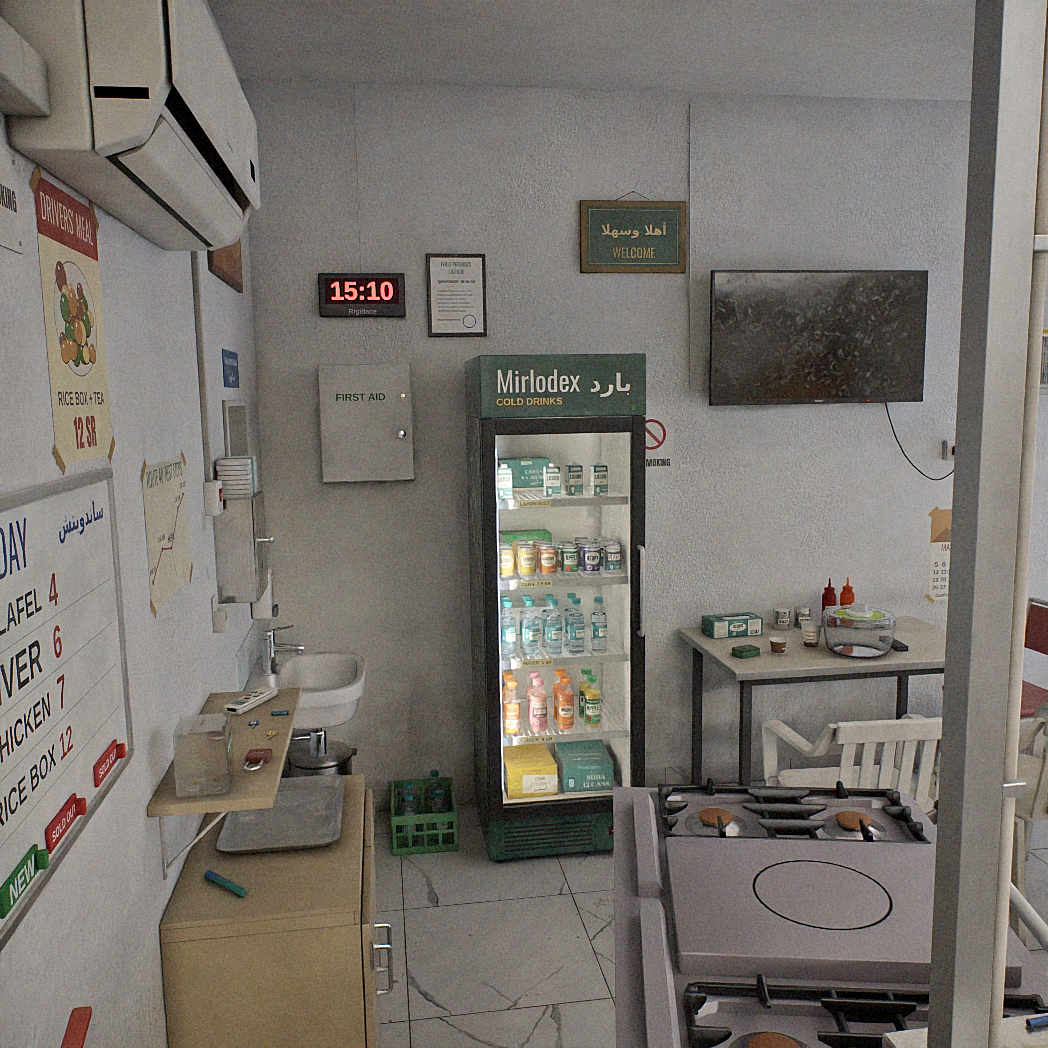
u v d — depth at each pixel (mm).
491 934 3148
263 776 1976
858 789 2061
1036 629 4165
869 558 4280
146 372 1971
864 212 4060
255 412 3702
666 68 3589
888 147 4037
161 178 1483
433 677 4051
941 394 4225
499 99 3773
